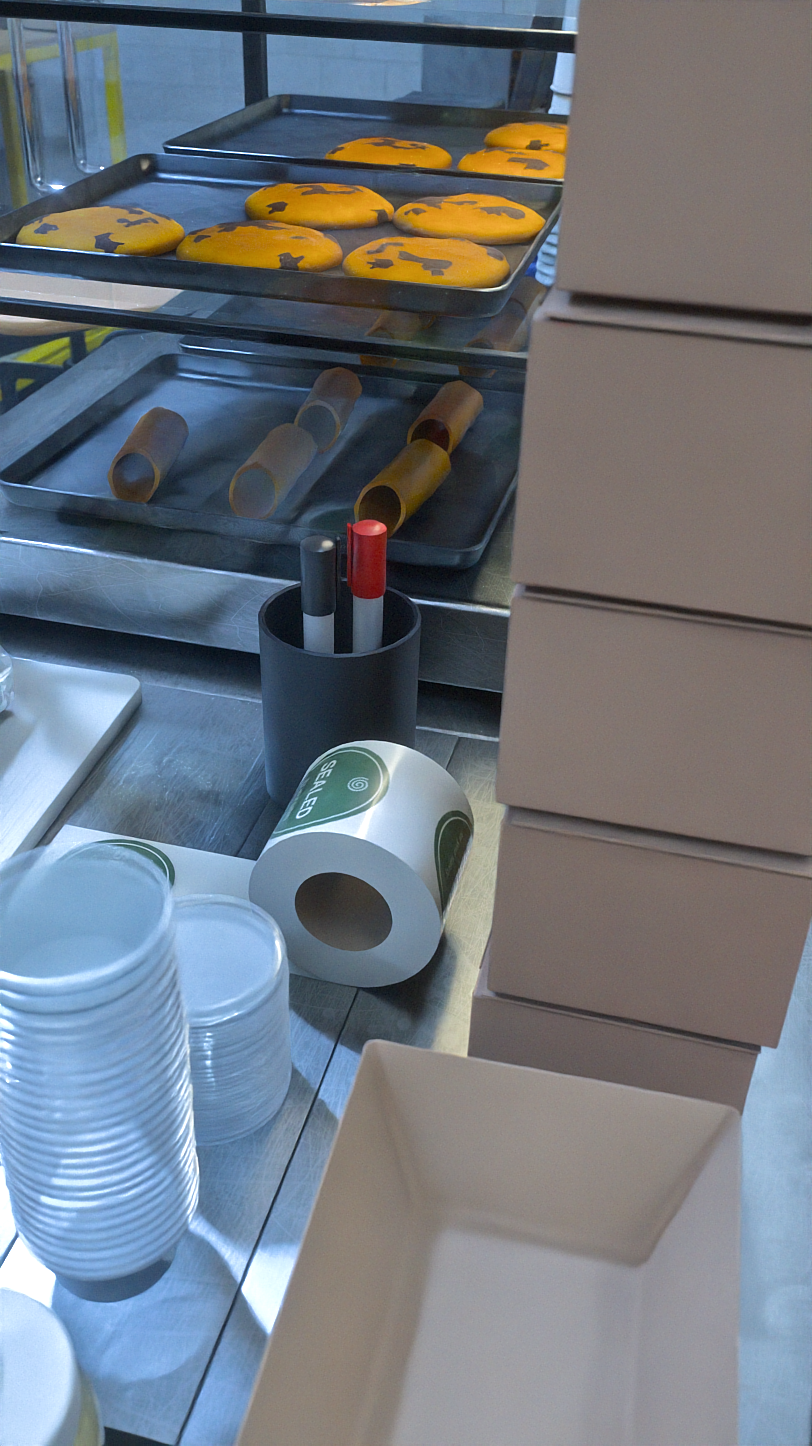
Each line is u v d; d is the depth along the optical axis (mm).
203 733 737
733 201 312
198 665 797
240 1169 496
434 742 736
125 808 678
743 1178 499
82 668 767
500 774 416
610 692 390
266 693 653
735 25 292
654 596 365
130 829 664
